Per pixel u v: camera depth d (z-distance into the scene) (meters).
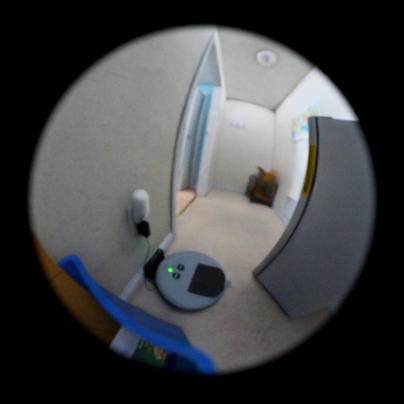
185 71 0.138
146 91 0.106
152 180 0.323
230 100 1.341
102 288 0.053
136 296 0.193
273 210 1.413
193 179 1.723
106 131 0.088
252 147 1.707
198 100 1.007
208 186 1.747
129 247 0.239
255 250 0.602
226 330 0.108
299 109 0.385
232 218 1.027
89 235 0.094
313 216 0.170
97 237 0.117
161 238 0.475
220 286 0.283
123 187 0.199
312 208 0.177
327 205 0.115
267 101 0.927
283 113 0.820
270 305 0.178
